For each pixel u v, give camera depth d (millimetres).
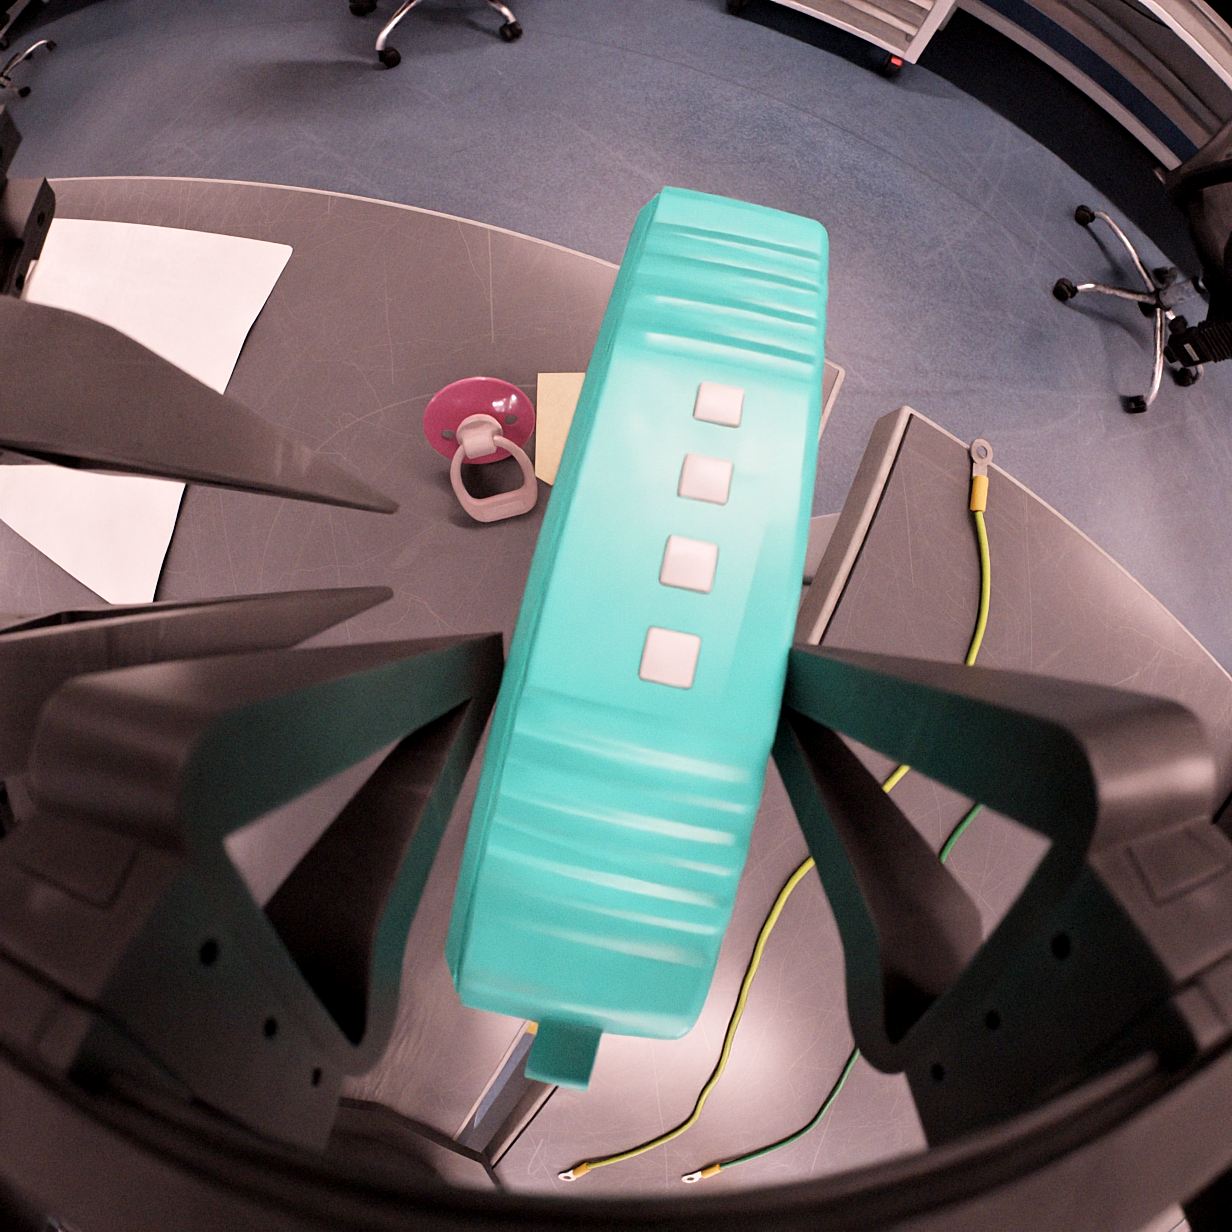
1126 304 952
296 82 896
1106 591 212
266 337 201
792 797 81
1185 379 935
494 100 923
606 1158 260
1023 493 207
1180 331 666
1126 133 852
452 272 199
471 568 214
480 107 926
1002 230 945
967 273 967
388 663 57
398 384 205
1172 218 892
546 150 946
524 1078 425
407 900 62
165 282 195
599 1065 246
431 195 960
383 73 902
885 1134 260
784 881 230
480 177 955
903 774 219
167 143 905
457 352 203
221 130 910
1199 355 664
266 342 202
